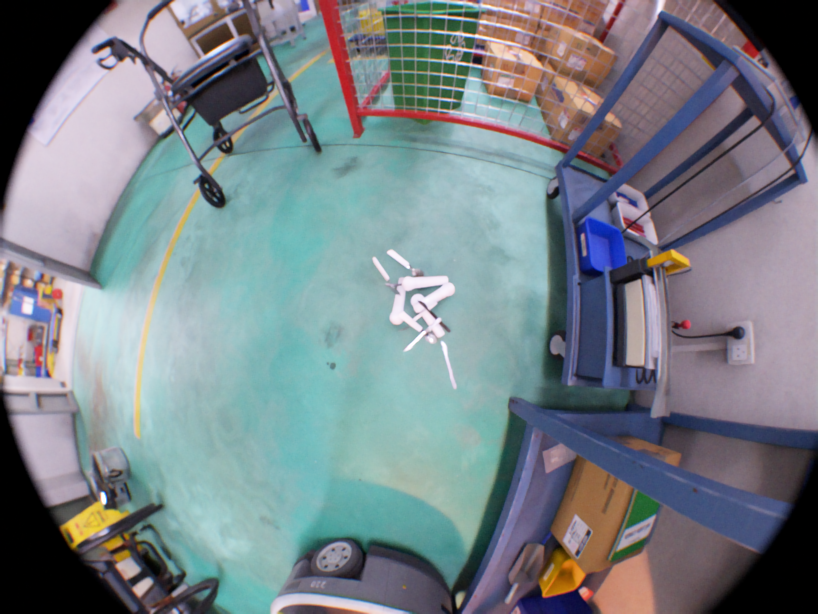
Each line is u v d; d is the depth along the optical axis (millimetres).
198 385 562
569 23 536
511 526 341
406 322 620
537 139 661
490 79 837
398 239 681
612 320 355
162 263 686
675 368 408
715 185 261
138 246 726
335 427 549
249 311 628
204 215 738
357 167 761
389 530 466
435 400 569
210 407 545
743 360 176
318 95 938
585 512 269
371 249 673
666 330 237
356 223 697
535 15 572
